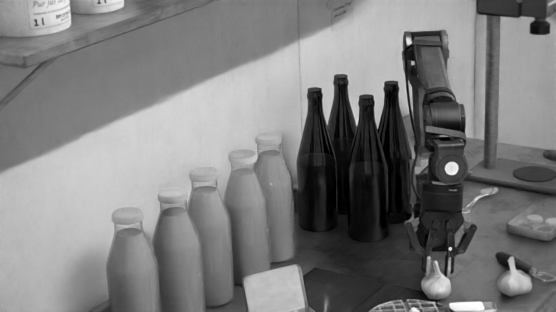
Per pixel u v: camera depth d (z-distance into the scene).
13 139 1.917
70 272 2.084
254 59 2.483
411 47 2.406
